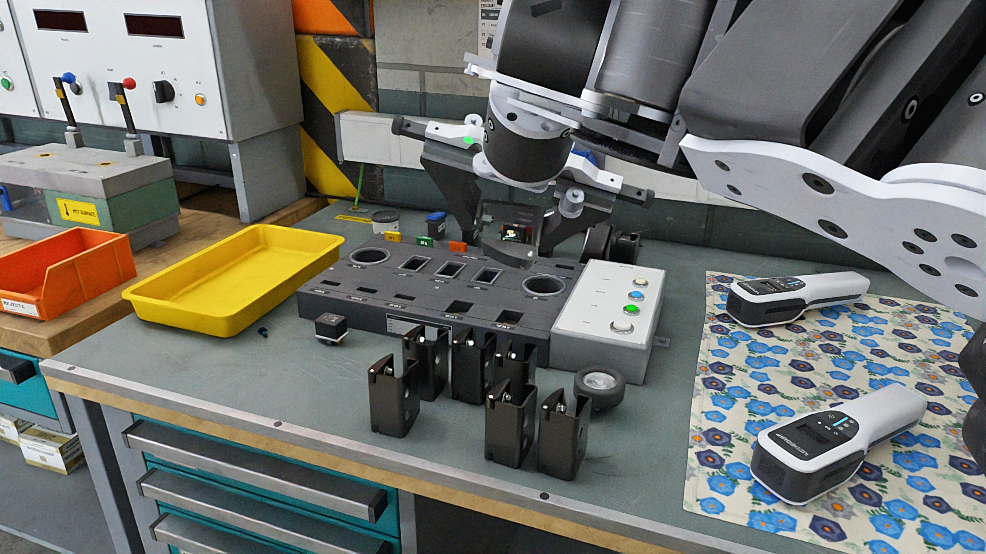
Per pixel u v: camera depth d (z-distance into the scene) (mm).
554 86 315
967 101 165
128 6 1156
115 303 984
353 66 1335
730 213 1197
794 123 182
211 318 877
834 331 942
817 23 196
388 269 1004
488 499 654
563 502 627
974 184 149
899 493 646
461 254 1063
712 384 813
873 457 694
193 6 1110
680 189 1160
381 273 990
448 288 947
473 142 411
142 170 1140
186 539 893
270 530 814
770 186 205
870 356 881
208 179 1516
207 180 1519
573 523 628
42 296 913
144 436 833
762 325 933
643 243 1244
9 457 1694
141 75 1209
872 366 859
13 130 1755
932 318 985
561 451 642
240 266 1102
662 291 934
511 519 654
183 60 1163
